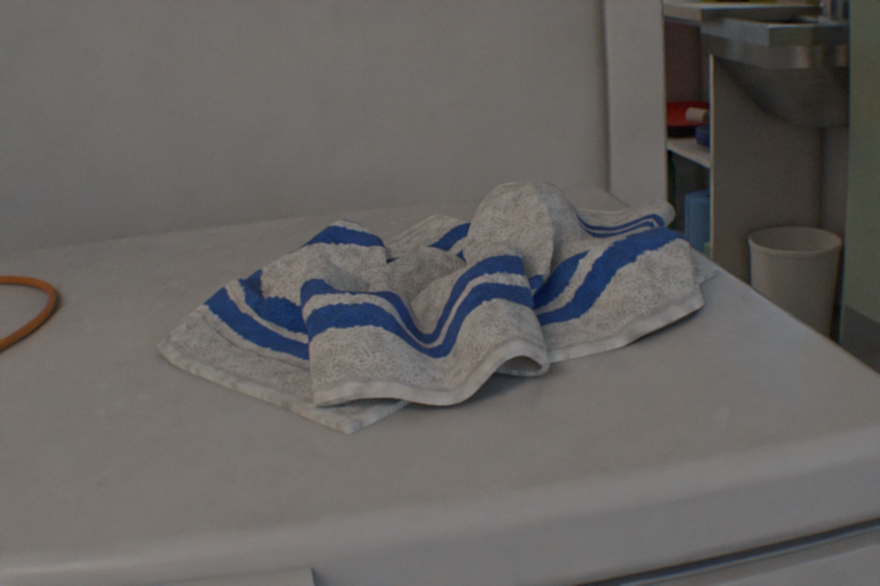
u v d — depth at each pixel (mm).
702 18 2560
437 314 631
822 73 2351
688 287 641
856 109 2260
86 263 846
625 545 465
